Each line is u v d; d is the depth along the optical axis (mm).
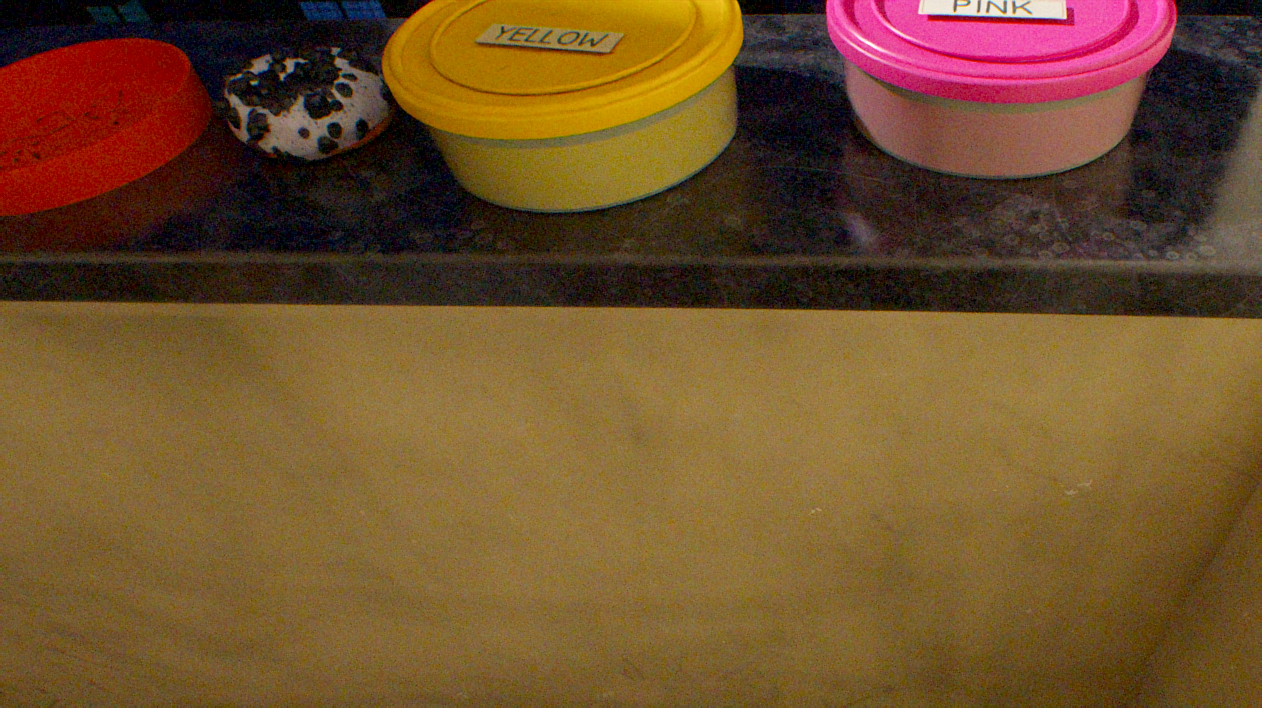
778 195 378
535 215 374
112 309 419
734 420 466
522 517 560
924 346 412
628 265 355
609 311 403
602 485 524
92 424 500
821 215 367
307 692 866
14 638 791
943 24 373
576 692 820
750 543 572
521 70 356
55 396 479
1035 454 476
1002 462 484
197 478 543
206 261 365
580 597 652
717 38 361
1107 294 354
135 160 398
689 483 518
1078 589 600
